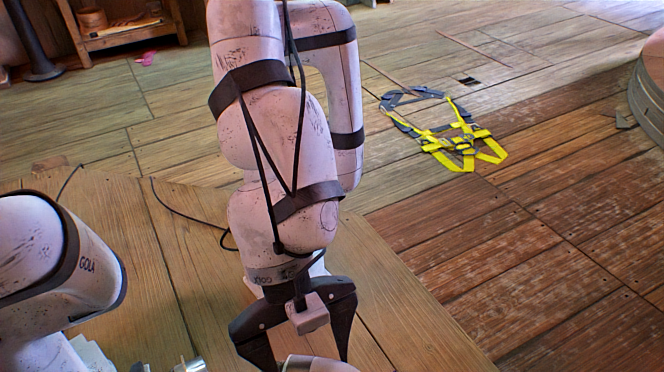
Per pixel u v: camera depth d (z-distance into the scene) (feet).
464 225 5.941
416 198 6.389
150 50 10.835
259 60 1.587
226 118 1.609
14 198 1.179
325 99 8.724
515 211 6.088
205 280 2.837
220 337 2.520
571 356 4.478
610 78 8.768
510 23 11.176
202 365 2.039
